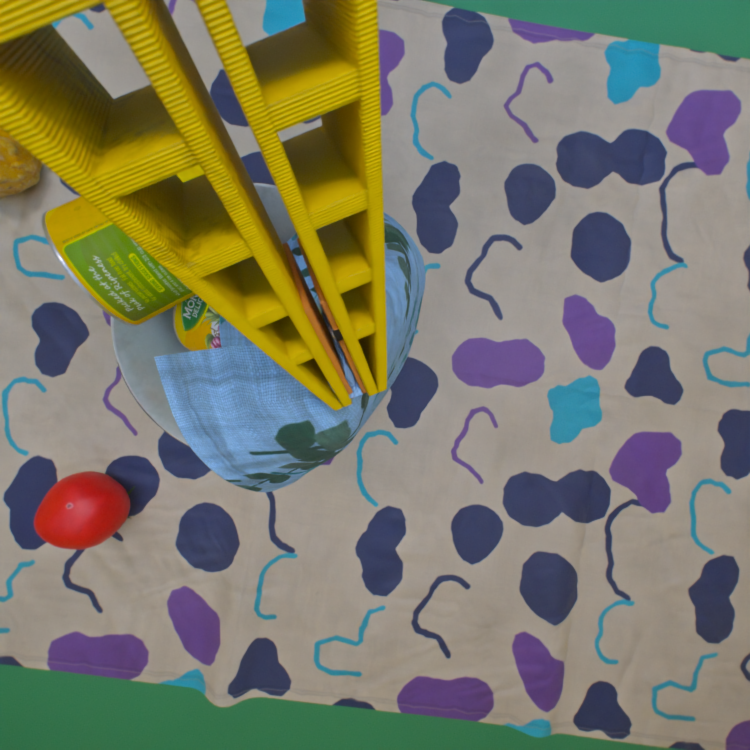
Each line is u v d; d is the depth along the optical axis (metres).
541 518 0.370
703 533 0.378
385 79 0.356
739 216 0.372
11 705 0.355
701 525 0.377
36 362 0.349
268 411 0.095
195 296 0.261
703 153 0.369
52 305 0.348
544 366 0.368
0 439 0.349
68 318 0.349
